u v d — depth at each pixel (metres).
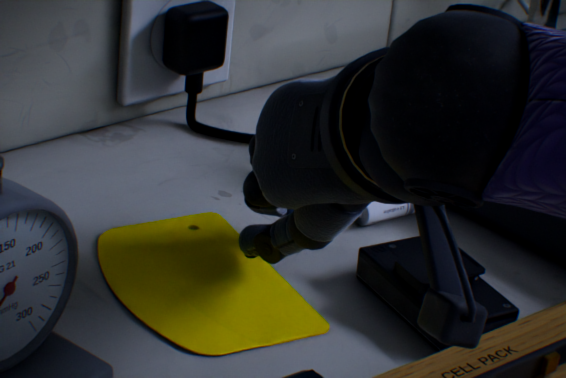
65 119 0.797
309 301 0.667
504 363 0.580
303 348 0.629
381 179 0.529
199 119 0.848
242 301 0.657
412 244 0.692
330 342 0.636
